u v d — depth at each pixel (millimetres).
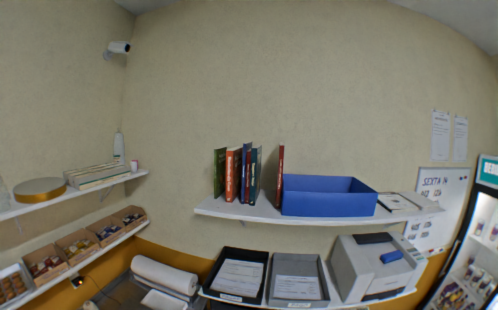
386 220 449
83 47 611
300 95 765
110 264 814
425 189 629
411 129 644
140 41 929
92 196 774
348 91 713
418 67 592
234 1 781
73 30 511
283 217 542
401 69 626
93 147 793
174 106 904
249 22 779
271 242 854
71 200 629
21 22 209
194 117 883
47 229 451
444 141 582
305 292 582
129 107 977
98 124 819
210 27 824
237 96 827
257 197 713
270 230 849
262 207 624
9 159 298
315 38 719
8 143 293
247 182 644
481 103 433
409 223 661
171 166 938
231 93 832
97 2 579
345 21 670
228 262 816
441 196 594
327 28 698
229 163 646
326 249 793
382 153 697
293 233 825
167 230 992
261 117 812
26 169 385
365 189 577
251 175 626
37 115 435
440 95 566
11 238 238
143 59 931
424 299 563
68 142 626
